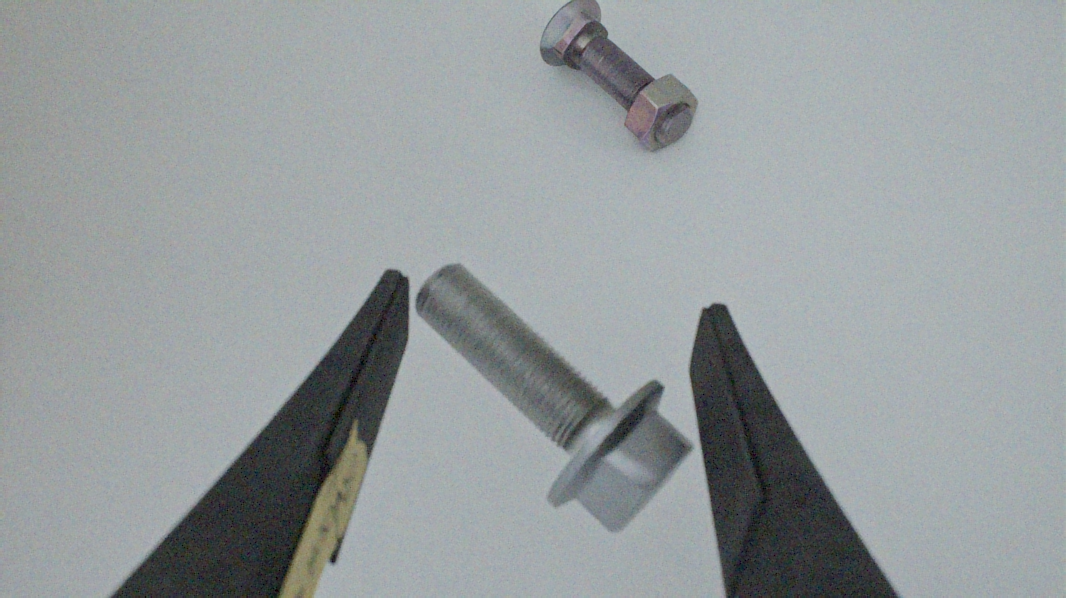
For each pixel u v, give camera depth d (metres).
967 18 0.304
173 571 0.079
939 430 0.227
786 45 0.304
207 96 0.313
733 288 0.254
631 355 0.245
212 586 0.078
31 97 0.320
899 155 0.275
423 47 0.318
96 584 0.223
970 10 0.306
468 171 0.285
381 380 0.125
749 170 0.276
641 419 0.130
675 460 0.127
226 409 0.246
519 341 0.139
